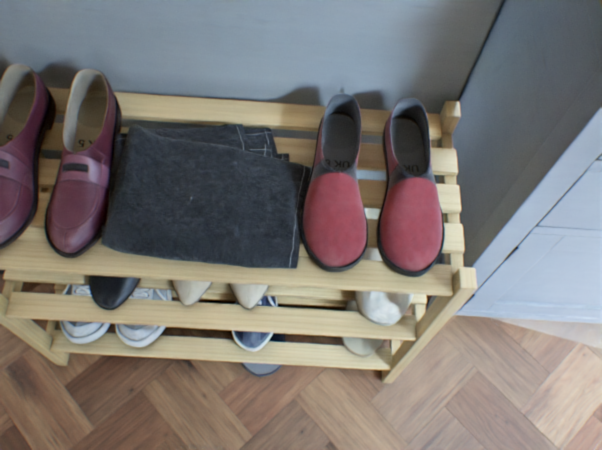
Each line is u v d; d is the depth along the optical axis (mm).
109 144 817
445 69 853
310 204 797
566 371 1319
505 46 969
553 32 790
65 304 977
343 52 831
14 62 878
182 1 761
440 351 1324
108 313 975
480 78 1089
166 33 812
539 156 787
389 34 797
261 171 829
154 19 790
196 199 793
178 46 834
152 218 770
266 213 800
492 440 1244
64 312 971
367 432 1238
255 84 900
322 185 789
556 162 738
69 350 1162
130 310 979
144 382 1259
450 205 847
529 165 817
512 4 949
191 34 812
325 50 829
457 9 753
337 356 1185
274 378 1277
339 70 864
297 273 788
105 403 1236
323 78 881
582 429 1264
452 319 1361
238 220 783
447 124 899
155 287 1000
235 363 1287
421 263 773
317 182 794
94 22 800
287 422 1238
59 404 1230
